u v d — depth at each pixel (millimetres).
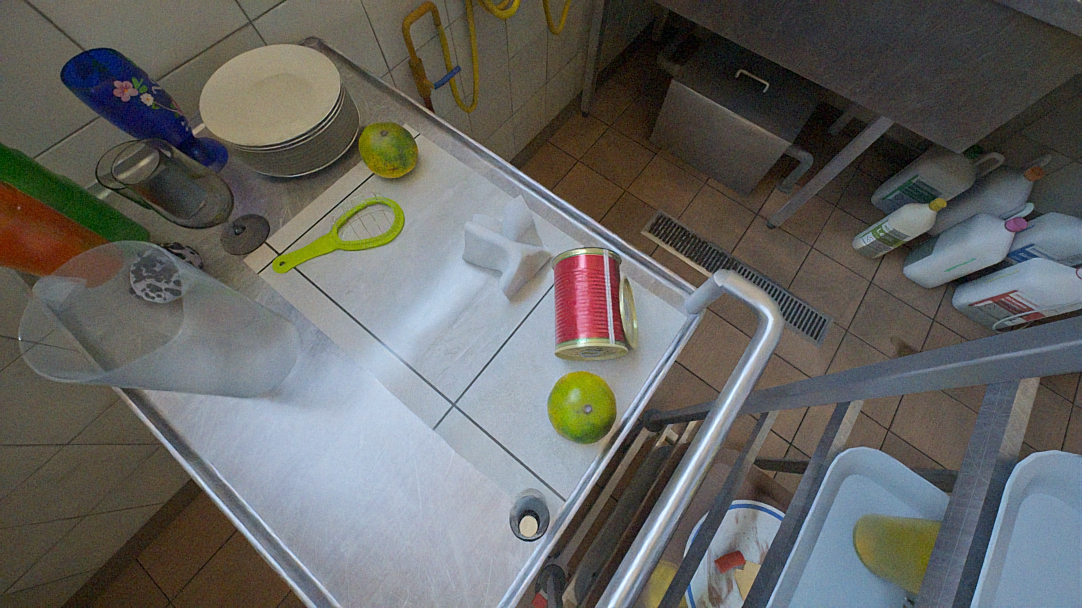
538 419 444
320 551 396
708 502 646
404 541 401
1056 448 1260
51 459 738
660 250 1485
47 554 855
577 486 423
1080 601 226
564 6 1119
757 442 529
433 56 909
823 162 1657
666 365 455
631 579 308
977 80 847
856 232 1537
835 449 386
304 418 441
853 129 1672
